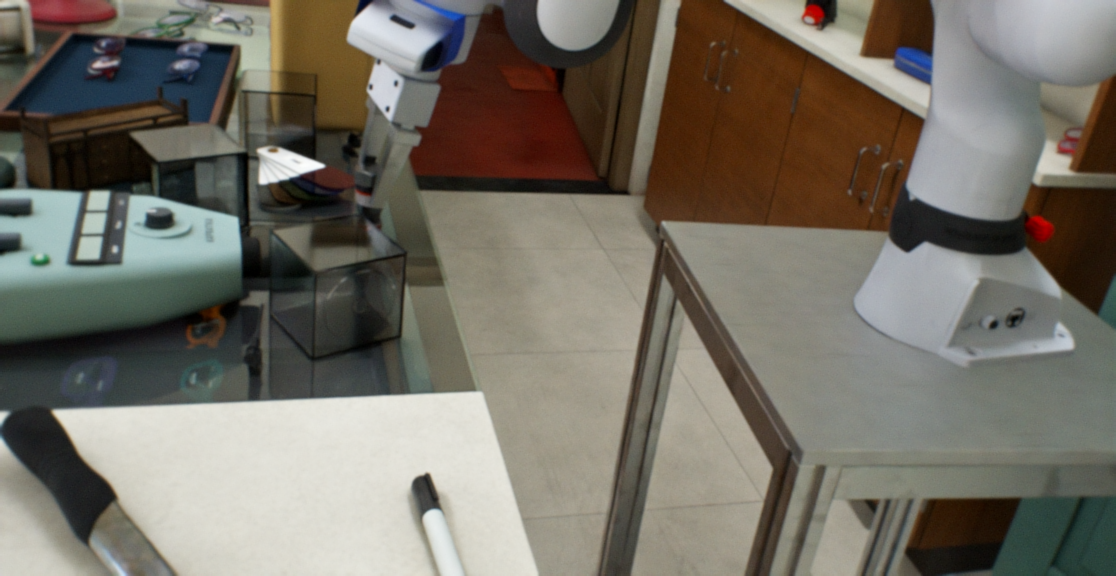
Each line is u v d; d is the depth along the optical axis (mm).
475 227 3137
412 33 804
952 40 942
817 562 1950
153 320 737
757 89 2493
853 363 944
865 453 818
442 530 580
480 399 725
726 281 1068
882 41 2141
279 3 1105
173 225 772
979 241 946
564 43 766
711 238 1168
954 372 956
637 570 1860
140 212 786
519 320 2640
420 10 818
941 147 940
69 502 544
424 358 783
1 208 747
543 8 750
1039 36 808
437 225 3112
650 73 3394
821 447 811
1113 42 795
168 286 733
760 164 2474
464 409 711
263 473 622
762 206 2463
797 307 1035
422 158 3616
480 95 4407
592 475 2093
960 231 945
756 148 2495
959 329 977
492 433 690
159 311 736
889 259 1009
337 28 1135
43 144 906
